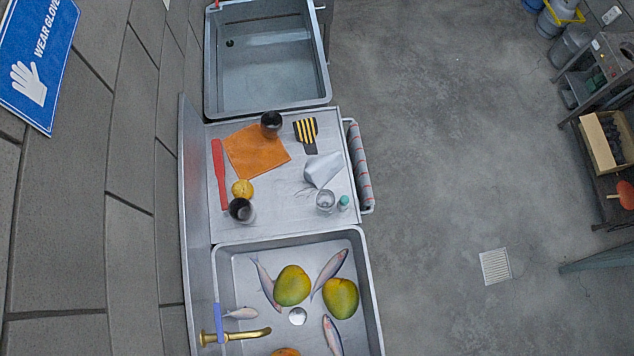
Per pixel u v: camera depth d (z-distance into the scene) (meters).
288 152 1.149
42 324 0.301
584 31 2.016
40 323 0.298
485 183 1.989
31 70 0.330
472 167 2.023
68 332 0.341
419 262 1.833
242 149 1.145
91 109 0.487
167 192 0.797
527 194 1.965
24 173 0.317
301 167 1.131
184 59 1.065
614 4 1.854
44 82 0.356
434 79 2.236
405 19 2.420
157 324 0.607
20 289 0.281
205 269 0.942
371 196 1.126
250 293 1.202
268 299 1.176
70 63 0.427
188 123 0.982
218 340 0.762
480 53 2.330
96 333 0.401
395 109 2.151
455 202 1.949
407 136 2.088
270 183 1.112
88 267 0.423
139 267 0.587
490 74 2.266
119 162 0.572
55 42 0.379
